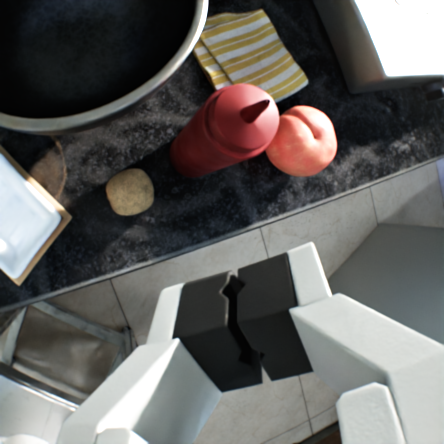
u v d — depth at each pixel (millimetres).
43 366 1068
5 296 317
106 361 1147
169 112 372
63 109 316
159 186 371
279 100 404
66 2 308
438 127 518
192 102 380
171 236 377
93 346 1133
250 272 58
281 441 1400
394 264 1179
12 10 265
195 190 384
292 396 1401
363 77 383
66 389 1094
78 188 344
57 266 338
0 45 271
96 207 351
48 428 487
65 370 1096
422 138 501
